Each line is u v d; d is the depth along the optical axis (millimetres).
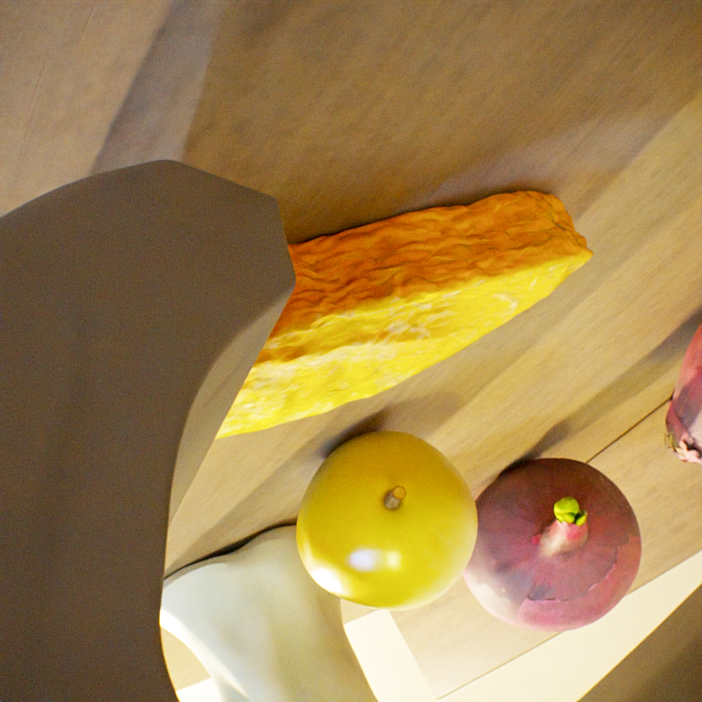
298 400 163
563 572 366
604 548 370
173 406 55
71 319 57
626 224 213
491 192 166
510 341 247
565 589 368
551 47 134
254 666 275
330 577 236
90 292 61
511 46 129
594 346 295
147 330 60
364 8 108
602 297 254
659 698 95
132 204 79
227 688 284
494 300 168
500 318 179
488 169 158
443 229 159
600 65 145
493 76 134
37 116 97
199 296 68
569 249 170
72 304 59
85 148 106
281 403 160
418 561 228
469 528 238
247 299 72
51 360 53
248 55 106
